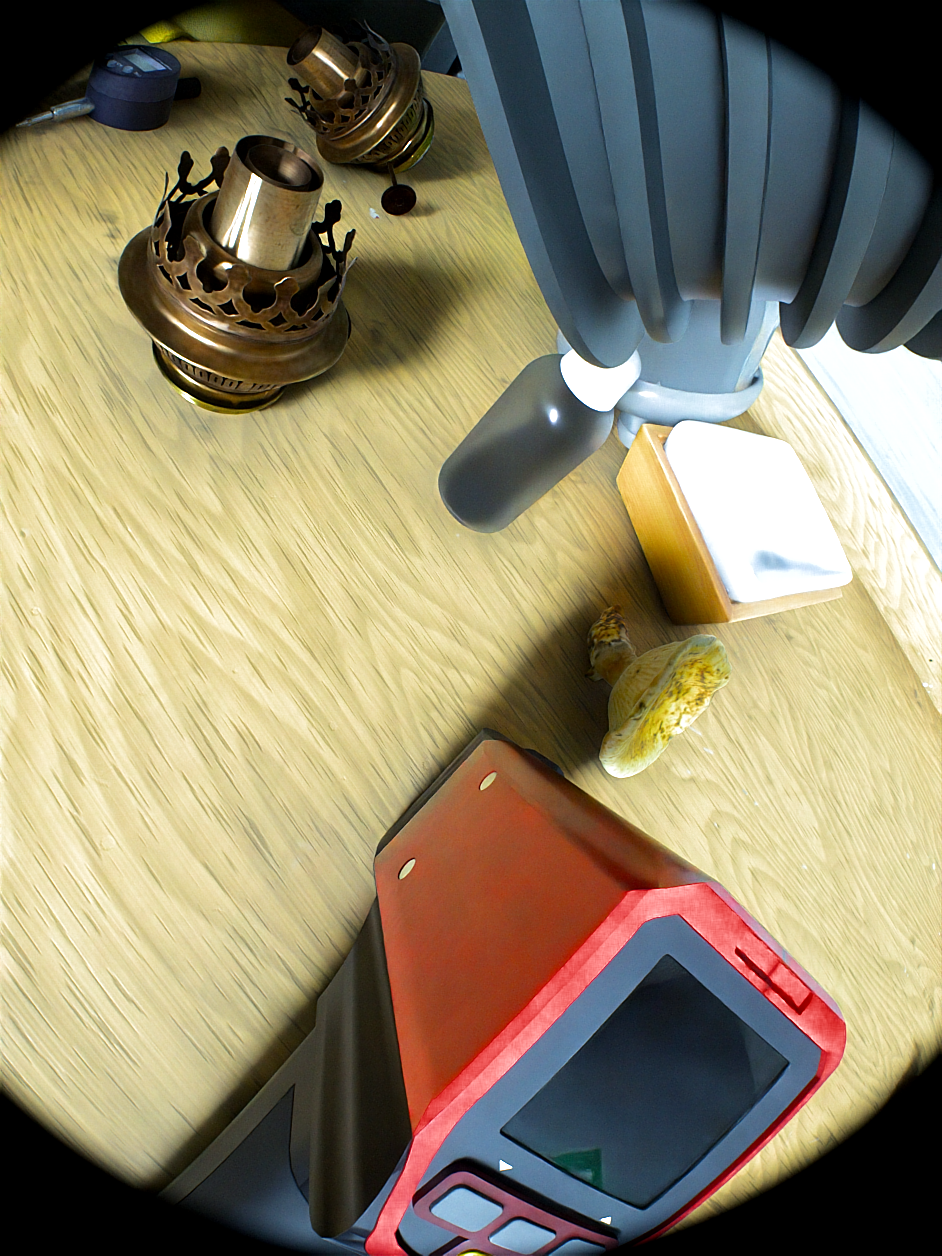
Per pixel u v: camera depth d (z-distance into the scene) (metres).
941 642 0.387
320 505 0.194
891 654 0.395
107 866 0.127
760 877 0.236
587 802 0.097
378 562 0.197
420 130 0.264
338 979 0.114
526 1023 0.061
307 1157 0.075
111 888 0.125
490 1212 0.058
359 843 0.159
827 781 0.290
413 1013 0.076
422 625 0.197
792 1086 0.068
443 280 0.280
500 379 0.272
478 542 0.225
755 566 0.284
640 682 0.190
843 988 0.239
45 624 0.138
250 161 0.125
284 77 0.287
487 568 0.222
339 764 0.164
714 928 0.065
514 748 0.141
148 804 0.136
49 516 0.148
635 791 0.218
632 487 0.270
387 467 0.215
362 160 0.264
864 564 0.404
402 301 0.257
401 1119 0.062
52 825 0.124
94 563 0.150
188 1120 0.113
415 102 0.245
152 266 0.139
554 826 0.088
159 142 0.220
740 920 0.066
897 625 0.405
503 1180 0.060
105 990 0.116
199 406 0.179
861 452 0.374
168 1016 0.121
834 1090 0.214
